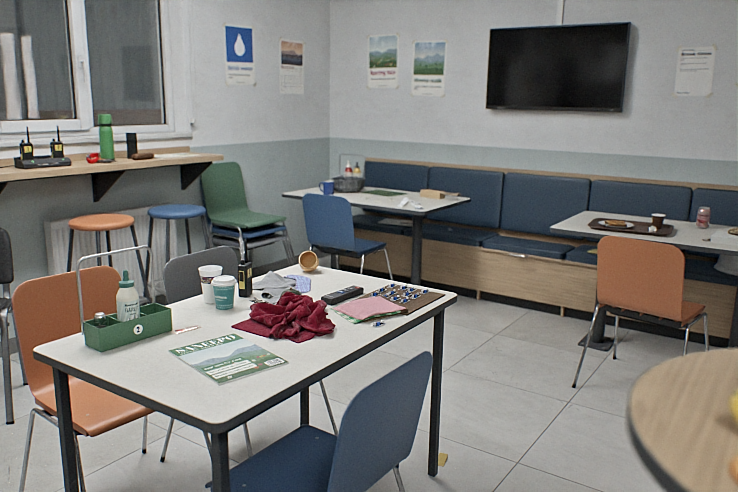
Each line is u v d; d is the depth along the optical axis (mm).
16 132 3629
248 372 1668
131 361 1738
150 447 2705
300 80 5342
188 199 4546
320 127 5642
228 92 4715
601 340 3903
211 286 2207
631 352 3797
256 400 1527
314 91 5509
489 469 2582
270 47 5005
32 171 3256
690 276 3860
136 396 1559
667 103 4179
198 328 1976
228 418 1440
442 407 3091
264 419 2953
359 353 1853
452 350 3788
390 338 1991
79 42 3838
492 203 4920
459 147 5067
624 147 4375
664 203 4240
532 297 4471
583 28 4312
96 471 2529
